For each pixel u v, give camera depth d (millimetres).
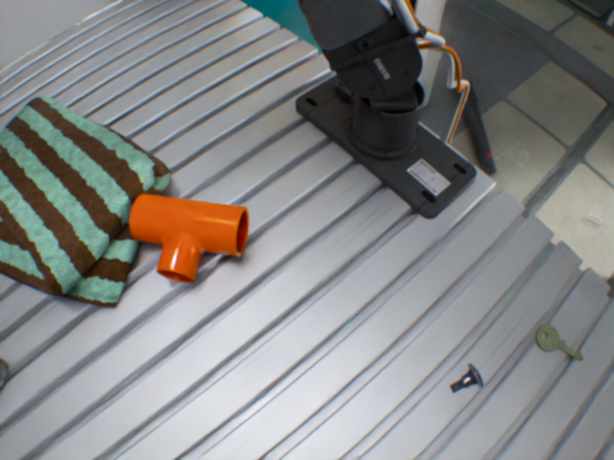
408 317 326
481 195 379
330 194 383
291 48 488
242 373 308
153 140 423
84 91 470
